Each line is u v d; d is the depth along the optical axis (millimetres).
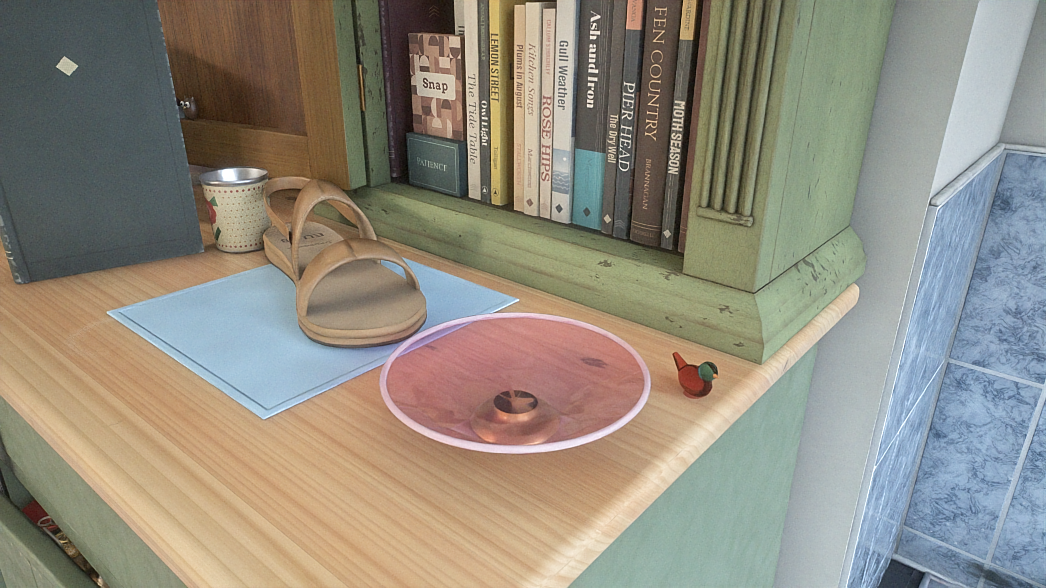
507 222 587
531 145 584
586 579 371
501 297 536
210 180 627
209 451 360
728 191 446
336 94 628
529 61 561
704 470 470
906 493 901
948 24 514
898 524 921
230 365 437
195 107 721
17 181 532
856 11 462
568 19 527
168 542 306
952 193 585
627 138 523
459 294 540
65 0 513
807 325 501
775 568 705
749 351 449
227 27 677
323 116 643
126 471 345
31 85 518
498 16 572
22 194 536
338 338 447
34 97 521
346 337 445
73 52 526
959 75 518
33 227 547
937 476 895
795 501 710
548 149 577
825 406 659
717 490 502
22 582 604
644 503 343
